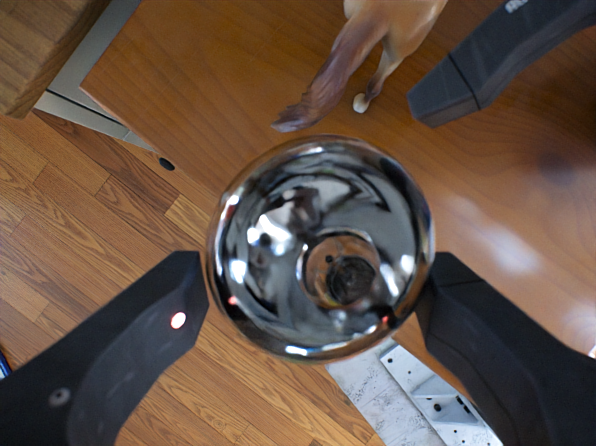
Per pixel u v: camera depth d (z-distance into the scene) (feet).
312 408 3.655
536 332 0.304
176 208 3.552
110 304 0.352
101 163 3.535
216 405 3.664
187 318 0.392
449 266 0.385
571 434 0.232
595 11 0.343
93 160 3.534
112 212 3.562
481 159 0.906
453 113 0.416
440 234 0.918
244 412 3.665
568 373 0.269
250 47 0.896
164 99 0.906
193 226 3.561
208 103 0.905
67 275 3.603
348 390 2.048
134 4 1.060
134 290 0.369
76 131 3.520
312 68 0.897
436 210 0.914
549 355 0.283
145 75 0.903
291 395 3.650
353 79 0.898
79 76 1.068
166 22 0.895
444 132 0.903
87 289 3.609
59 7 0.896
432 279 0.375
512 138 0.902
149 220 3.562
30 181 3.553
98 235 3.578
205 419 3.674
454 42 0.890
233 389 3.653
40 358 0.299
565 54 0.889
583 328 0.928
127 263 3.590
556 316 0.927
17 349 3.653
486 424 1.817
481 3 0.884
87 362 0.294
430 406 1.994
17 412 0.258
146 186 3.543
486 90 0.378
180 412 3.673
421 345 0.935
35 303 3.623
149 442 3.694
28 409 0.260
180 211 3.554
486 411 0.326
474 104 0.402
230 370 3.641
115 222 3.567
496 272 0.922
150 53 0.900
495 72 0.355
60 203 3.562
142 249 3.580
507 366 0.291
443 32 0.889
